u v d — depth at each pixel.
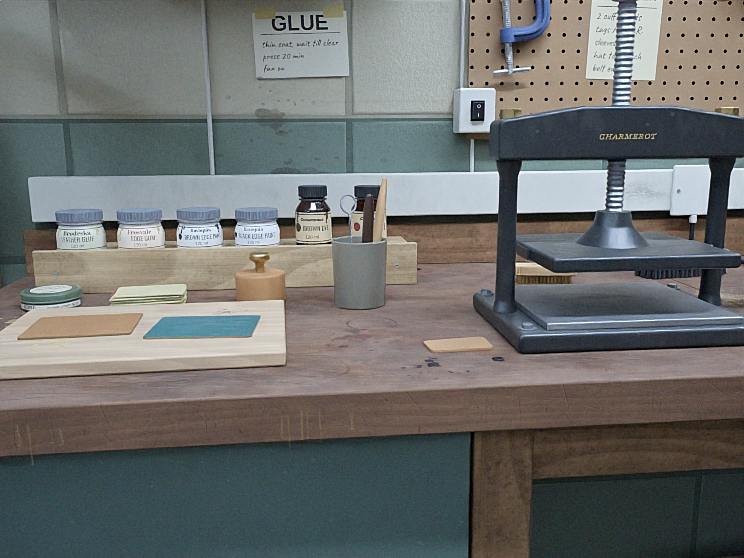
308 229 1.056
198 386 0.628
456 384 0.629
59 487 0.639
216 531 0.664
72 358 0.658
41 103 1.119
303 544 0.676
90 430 0.595
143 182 1.125
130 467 0.642
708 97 1.207
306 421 0.615
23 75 1.108
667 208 1.228
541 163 1.225
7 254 1.158
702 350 0.724
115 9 1.102
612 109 0.749
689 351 0.720
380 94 1.171
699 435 0.716
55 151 1.134
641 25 1.170
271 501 0.664
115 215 1.130
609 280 1.070
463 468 0.679
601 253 0.732
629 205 1.220
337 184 1.158
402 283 1.048
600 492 1.367
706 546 1.417
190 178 1.131
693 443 0.717
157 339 0.717
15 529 0.642
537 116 0.742
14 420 0.587
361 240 0.944
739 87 1.209
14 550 0.646
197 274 1.013
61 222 1.016
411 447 0.668
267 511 0.666
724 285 1.030
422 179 1.172
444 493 0.682
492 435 0.681
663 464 0.718
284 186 1.150
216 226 1.047
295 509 0.668
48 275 0.990
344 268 0.889
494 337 0.773
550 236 0.856
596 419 0.645
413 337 0.775
